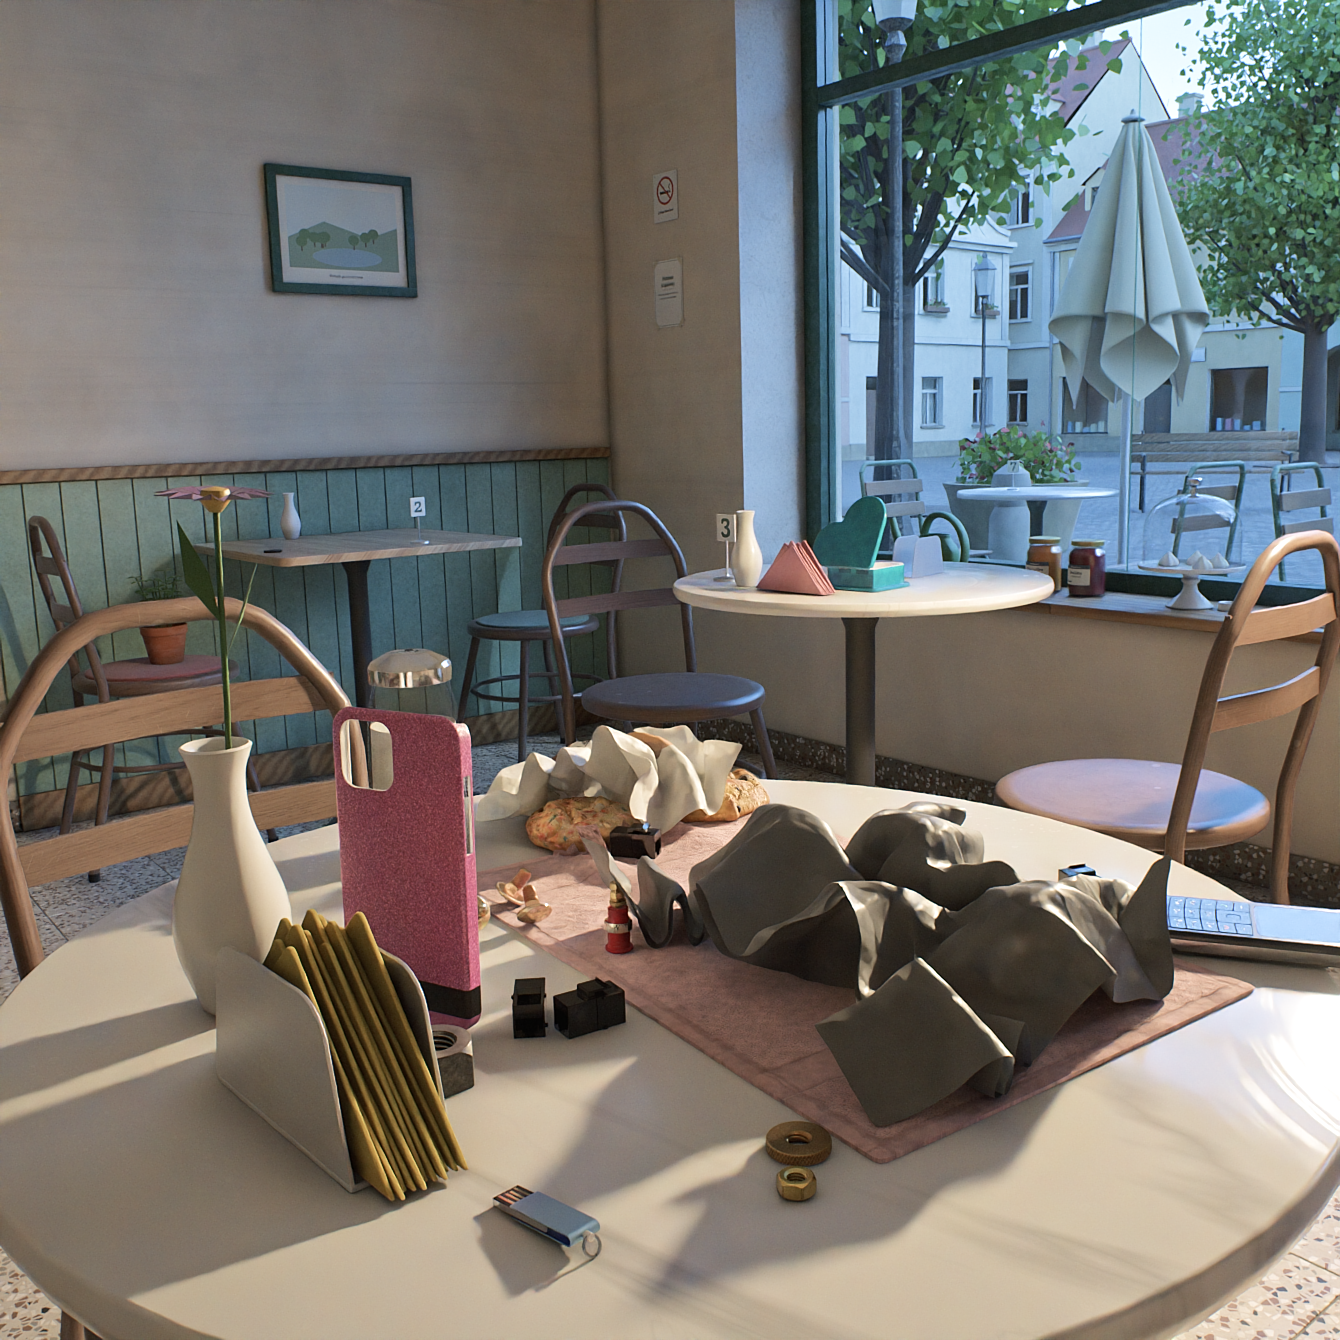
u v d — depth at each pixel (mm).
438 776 573
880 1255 425
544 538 4360
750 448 3974
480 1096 536
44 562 3012
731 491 4026
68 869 1219
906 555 2378
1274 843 1948
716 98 3841
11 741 1179
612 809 864
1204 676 1631
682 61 3938
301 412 3797
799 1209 452
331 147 3750
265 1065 510
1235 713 1686
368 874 602
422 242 3965
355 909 610
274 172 3638
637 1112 521
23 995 645
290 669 3862
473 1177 477
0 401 3294
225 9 3513
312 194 3723
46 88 3264
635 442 4381
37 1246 440
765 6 3796
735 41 3745
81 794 3525
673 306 4125
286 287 3702
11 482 3310
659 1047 576
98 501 3465
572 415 4383
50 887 3006
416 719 575
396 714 580
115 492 3488
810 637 3832
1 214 3239
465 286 4075
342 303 3832
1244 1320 1444
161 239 3490
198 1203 463
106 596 3508
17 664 3387
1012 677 3268
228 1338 392
